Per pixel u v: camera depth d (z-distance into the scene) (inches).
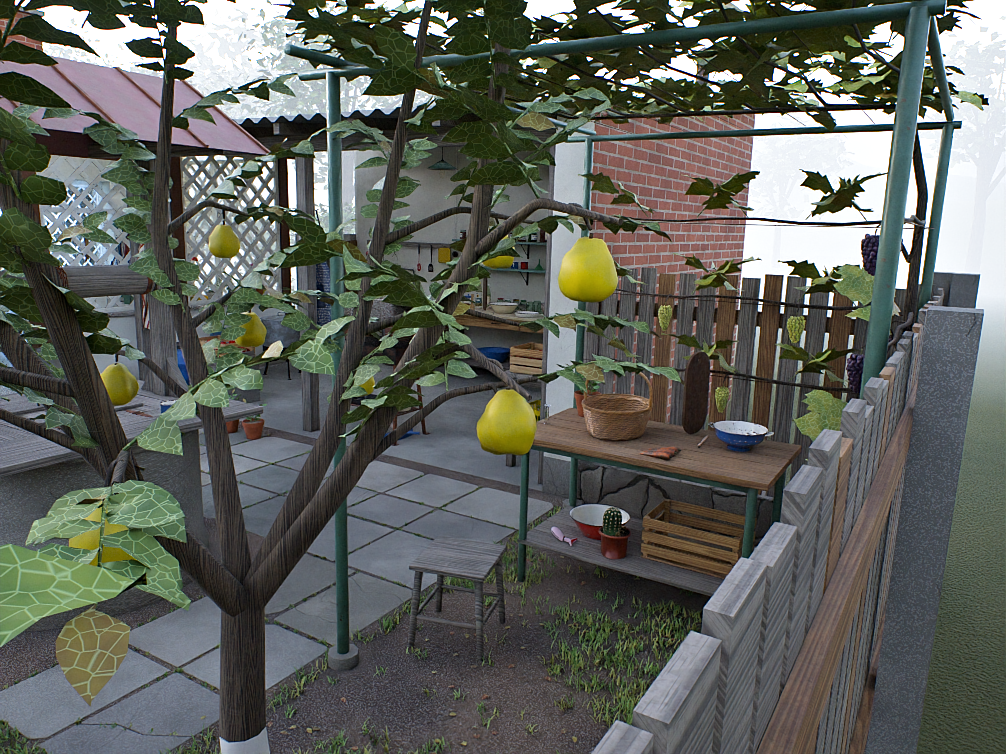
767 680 24.13
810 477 27.88
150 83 139.95
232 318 72.90
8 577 15.53
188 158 306.48
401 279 43.69
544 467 192.56
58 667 113.37
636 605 137.17
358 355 69.15
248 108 631.42
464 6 42.67
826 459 29.84
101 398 43.45
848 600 34.84
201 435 235.83
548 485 192.78
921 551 70.81
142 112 127.21
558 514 156.48
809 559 28.95
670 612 135.00
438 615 131.71
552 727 103.08
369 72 96.06
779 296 153.99
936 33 76.31
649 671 116.79
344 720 103.31
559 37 96.07
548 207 45.72
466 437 242.34
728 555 127.87
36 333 40.95
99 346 42.35
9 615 14.44
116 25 72.86
